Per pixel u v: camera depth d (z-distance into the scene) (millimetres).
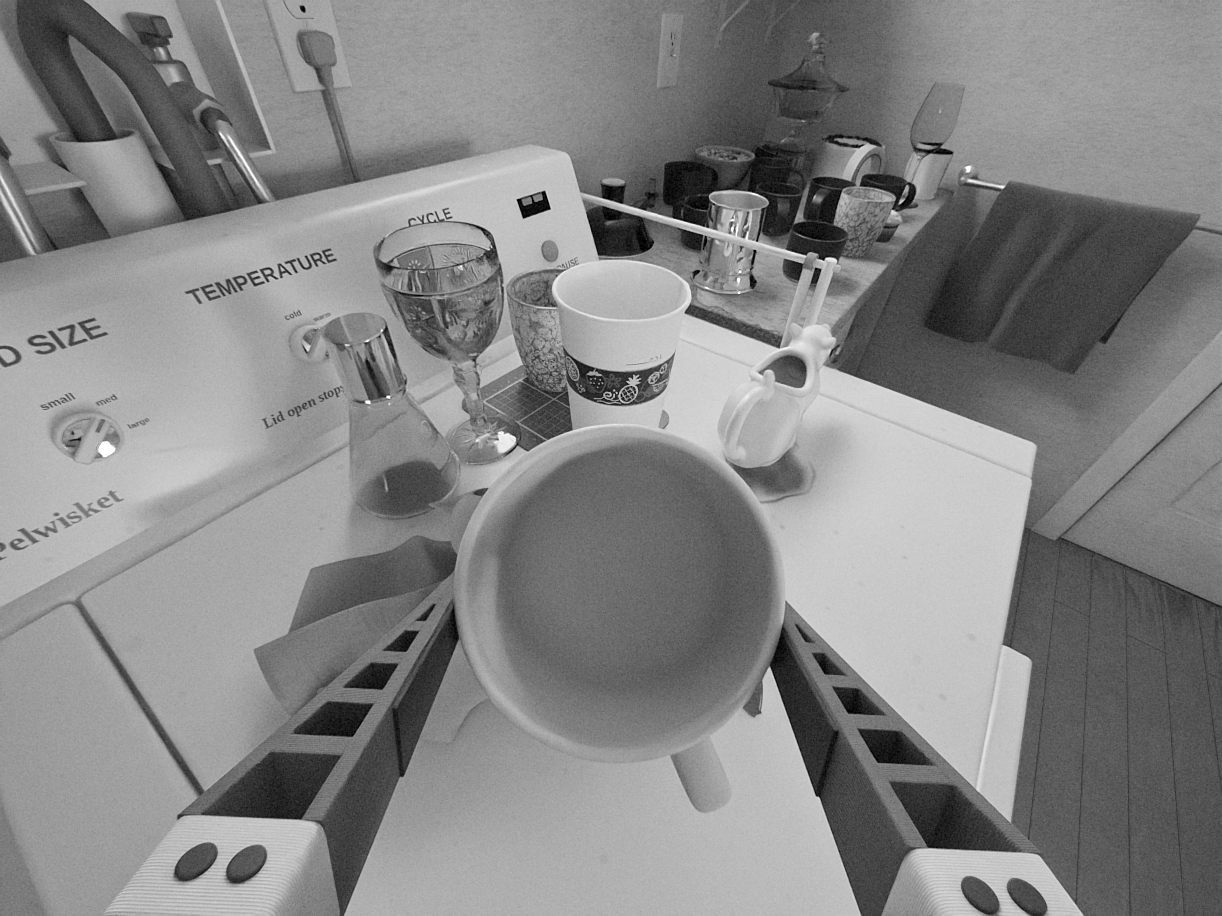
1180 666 1311
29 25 359
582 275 350
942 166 1167
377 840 248
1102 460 1406
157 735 283
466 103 711
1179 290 1152
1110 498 1458
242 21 492
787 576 370
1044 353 1300
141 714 289
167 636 318
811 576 371
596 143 951
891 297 1521
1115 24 1008
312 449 450
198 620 327
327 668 268
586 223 678
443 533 386
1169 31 974
